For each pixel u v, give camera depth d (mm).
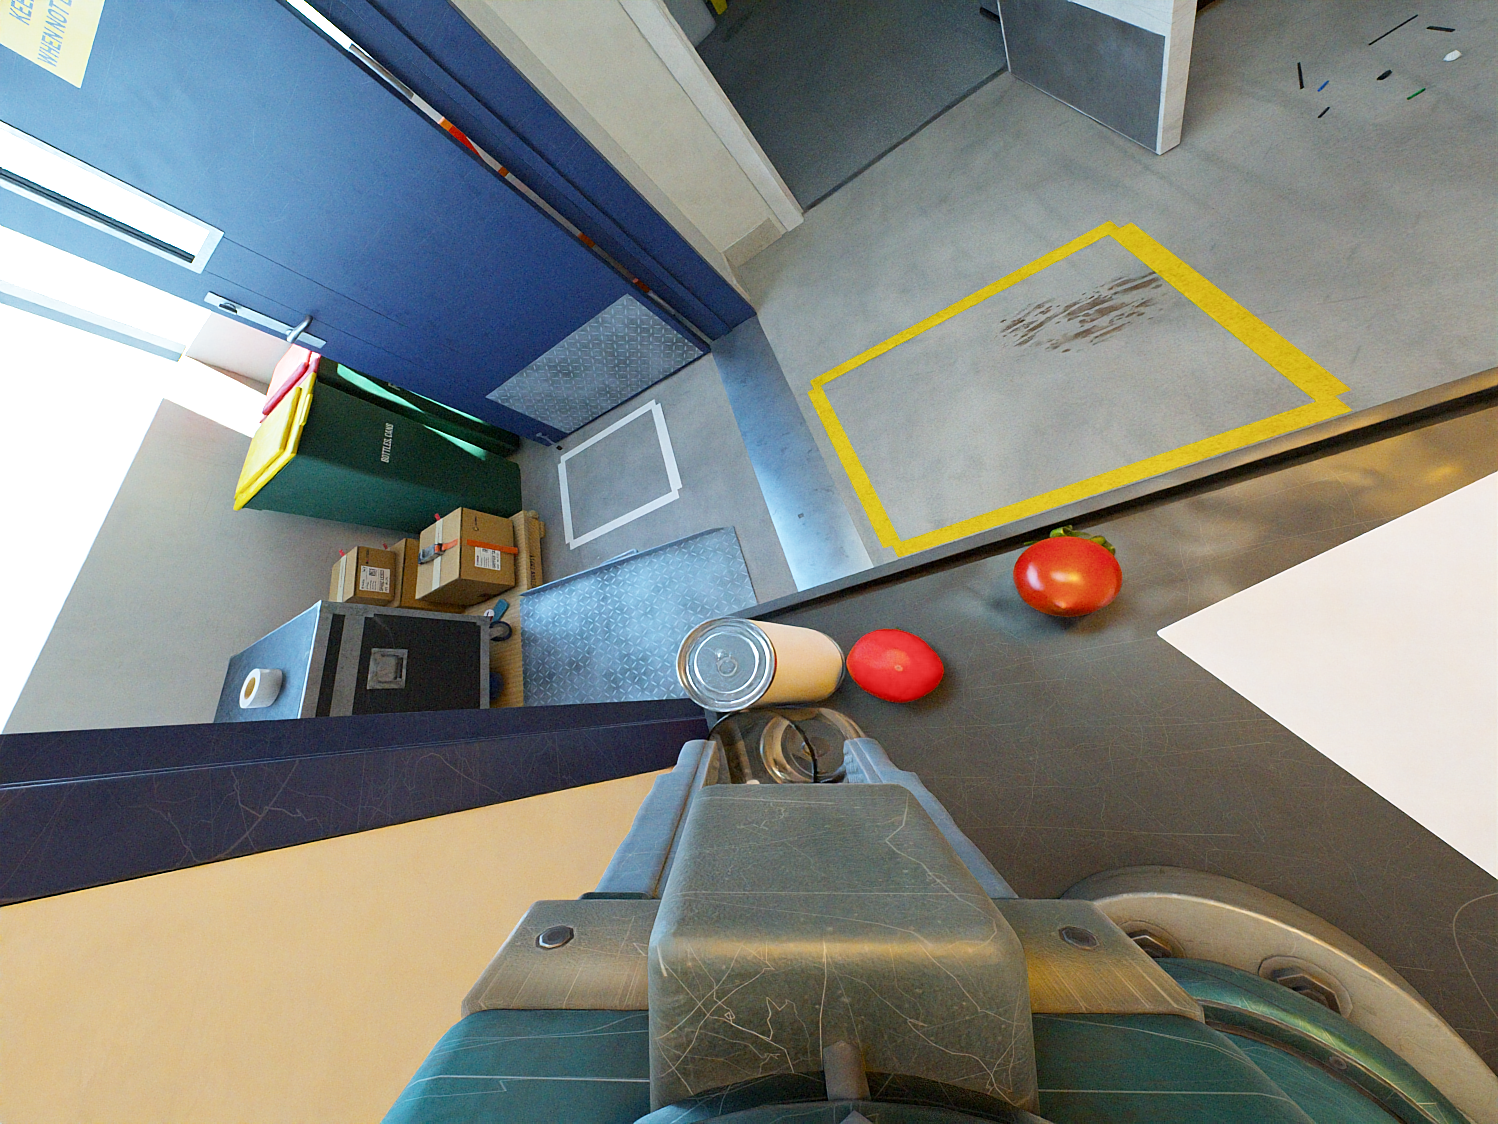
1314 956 209
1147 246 1198
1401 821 235
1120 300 1195
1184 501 318
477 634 1759
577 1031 52
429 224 1375
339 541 2317
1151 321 1144
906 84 1841
